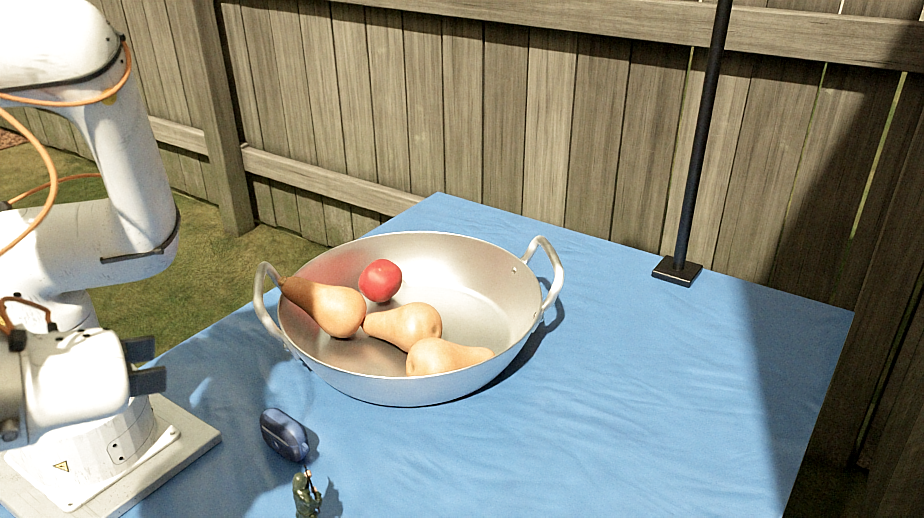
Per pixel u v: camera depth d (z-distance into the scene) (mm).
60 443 664
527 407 817
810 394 831
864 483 1664
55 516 674
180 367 889
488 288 1006
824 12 1399
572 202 1931
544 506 693
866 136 1453
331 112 2319
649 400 825
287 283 882
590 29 1646
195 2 2296
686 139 1672
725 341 922
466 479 724
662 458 746
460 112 2016
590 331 945
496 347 912
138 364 2052
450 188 2165
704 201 1713
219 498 707
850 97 1439
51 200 420
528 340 929
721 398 827
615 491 708
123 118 523
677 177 1726
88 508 682
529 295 928
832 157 1507
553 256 883
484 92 1956
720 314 976
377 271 971
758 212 1648
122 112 520
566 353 904
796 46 1417
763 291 1026
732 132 1604
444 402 826
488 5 1771
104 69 493
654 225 1820
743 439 769
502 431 783
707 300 1007
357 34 2112
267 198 2729
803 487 1630
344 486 718
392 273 977
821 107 1477
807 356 893
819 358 890
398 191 2280
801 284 1665
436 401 806
